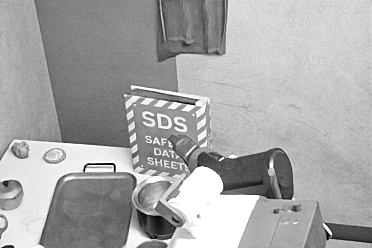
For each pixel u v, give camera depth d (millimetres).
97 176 2506
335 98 2840
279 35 2729
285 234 1444
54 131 3135
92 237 2289
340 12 2632
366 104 2830
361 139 2926
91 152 2623
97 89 3030
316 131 2944
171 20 2740
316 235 1485
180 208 1421
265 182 1597
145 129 2391
